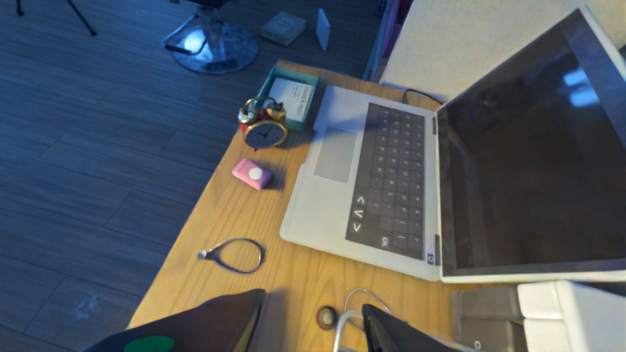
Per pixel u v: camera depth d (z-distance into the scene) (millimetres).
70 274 930
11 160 1136
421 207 375
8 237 974
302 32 1896
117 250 986
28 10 1690
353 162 405
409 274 324
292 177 393
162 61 1573
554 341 189
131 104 1371
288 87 479
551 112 281
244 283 308
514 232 263
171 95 1434
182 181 1165
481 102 382
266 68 1639
